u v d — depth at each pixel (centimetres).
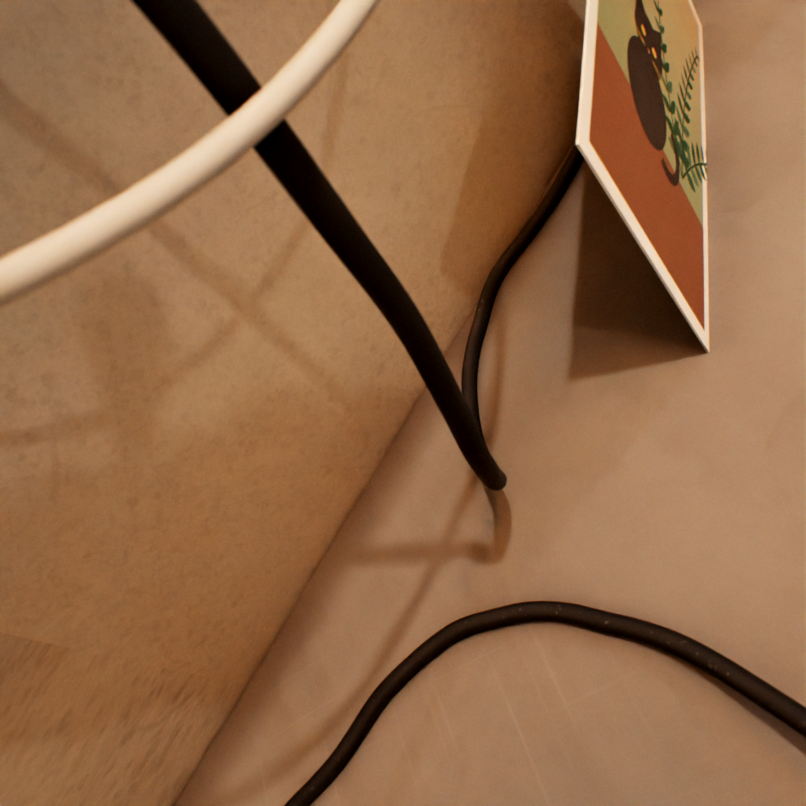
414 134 26.3
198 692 28.0
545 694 22.2
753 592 20.1
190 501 25.1
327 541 29.9
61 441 21.7
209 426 24.7
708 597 20.7
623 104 19.7
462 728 23.3
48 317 20.4
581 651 22.1
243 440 25.7
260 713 28.2
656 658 20.8
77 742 25.2
